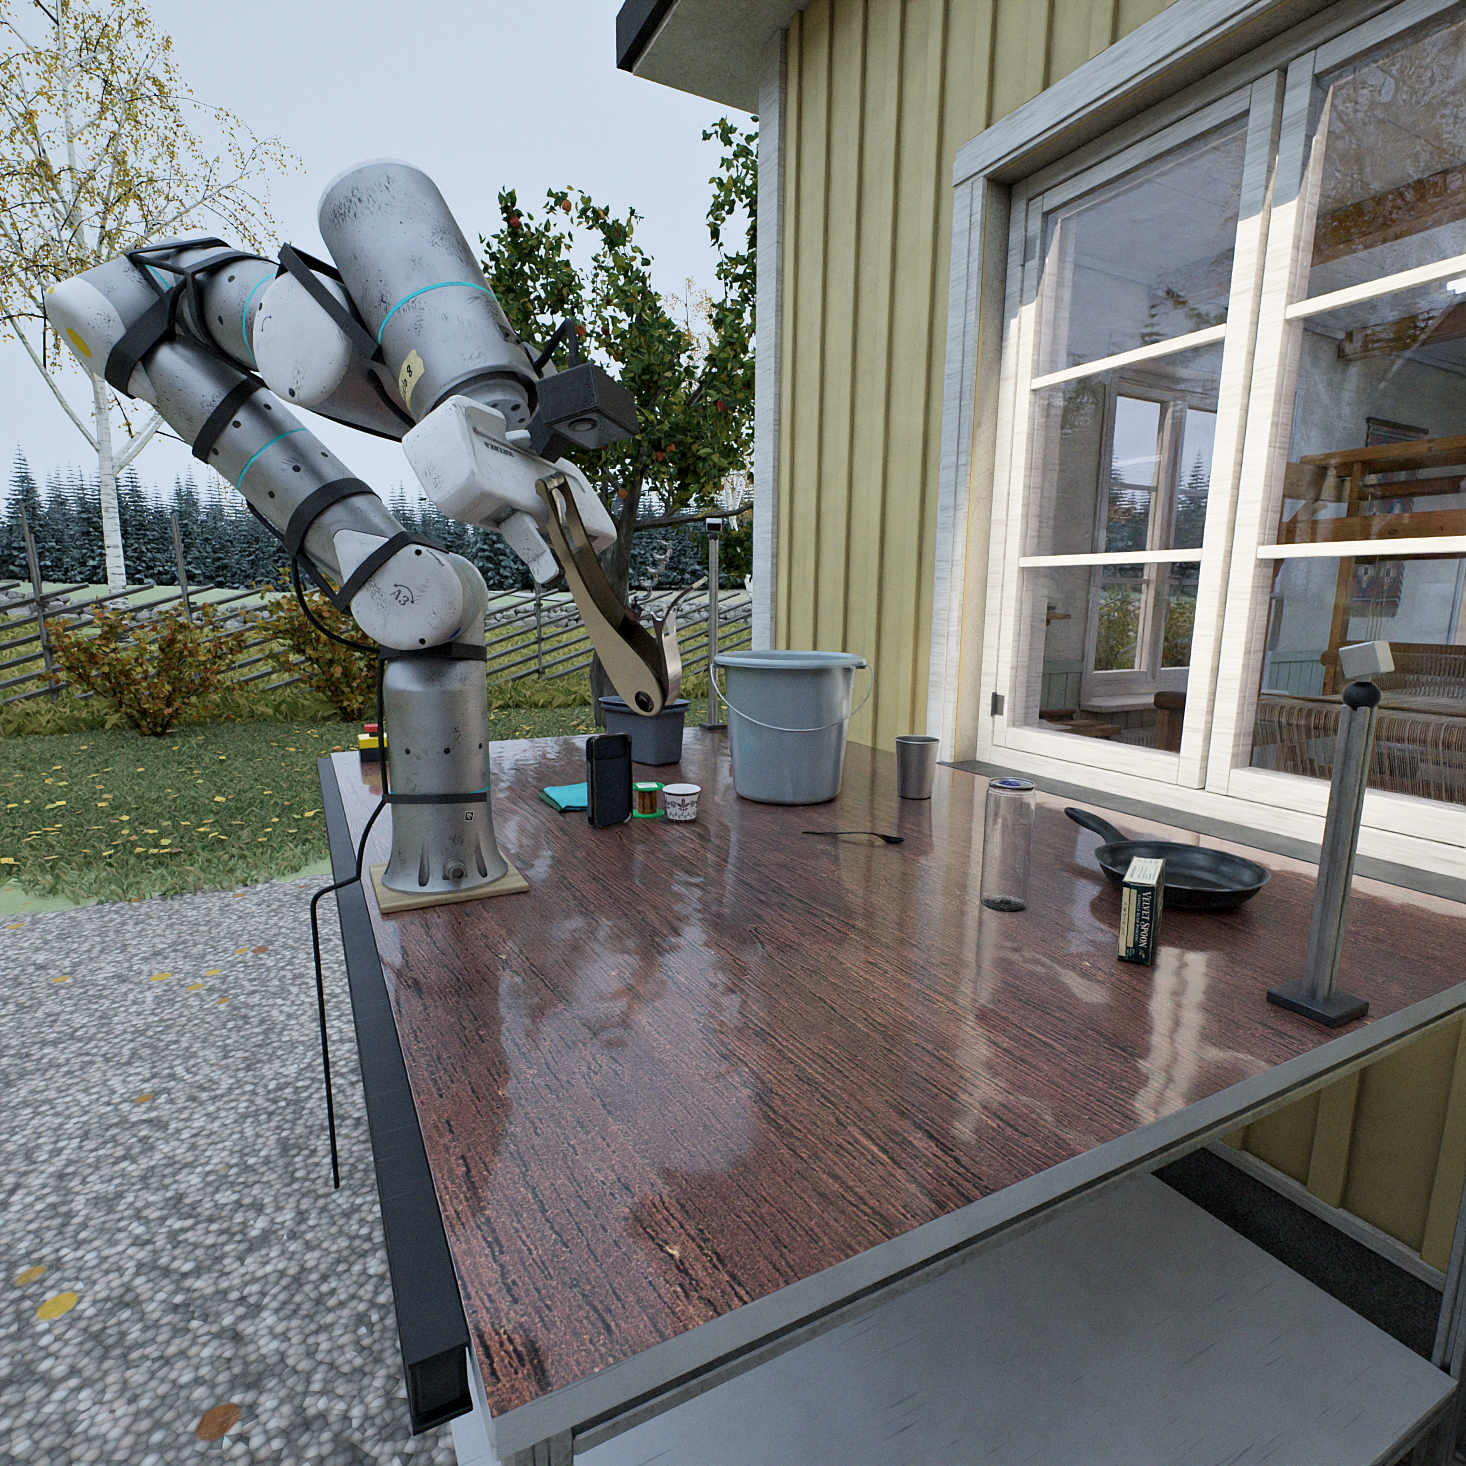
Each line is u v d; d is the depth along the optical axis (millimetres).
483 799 1052
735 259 5643
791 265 2441
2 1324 1370
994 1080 652
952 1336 1112
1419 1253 1208
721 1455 955
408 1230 497
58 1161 1762
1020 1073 662
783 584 2616
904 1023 738
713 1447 964
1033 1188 548
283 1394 1255
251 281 776
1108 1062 679
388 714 1011
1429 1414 1025
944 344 1931
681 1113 607
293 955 2774
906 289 2032
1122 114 1542
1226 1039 717
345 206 590
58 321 829
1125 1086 646
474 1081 644
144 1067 2113
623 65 2617
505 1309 439
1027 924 966
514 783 1663
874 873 1140
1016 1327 1127
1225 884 1091
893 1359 1078
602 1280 458
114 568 16494
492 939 910
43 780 5130
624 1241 486
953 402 1889
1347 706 724
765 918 977
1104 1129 593
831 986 807
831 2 2198
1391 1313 1250
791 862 1184
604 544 689
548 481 572
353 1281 1462
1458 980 833
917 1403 1019
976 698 2009
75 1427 1203
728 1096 628
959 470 1897
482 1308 439
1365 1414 1011
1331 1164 1295
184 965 2692
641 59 2551
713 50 2497
